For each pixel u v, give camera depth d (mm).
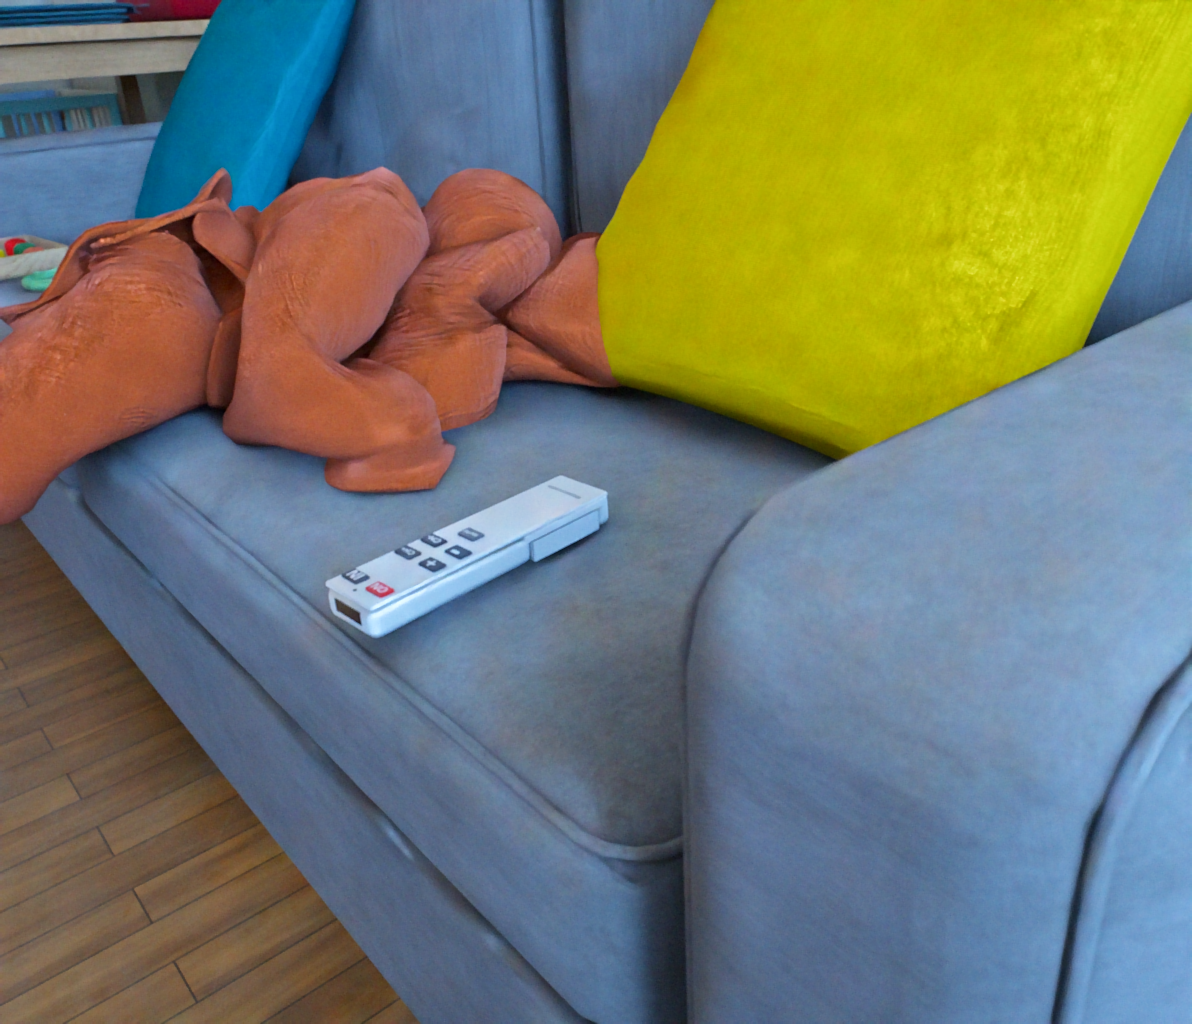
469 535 580
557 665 509
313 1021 844
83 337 758
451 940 587
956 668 240
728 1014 338
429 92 1370
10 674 1337
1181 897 238
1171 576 250
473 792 466
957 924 245
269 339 671
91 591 1180
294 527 670
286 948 913
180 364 786
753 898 306
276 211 808
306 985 876
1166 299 745
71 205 1672
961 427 336
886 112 663
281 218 734
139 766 1153
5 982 895
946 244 616
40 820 1081
